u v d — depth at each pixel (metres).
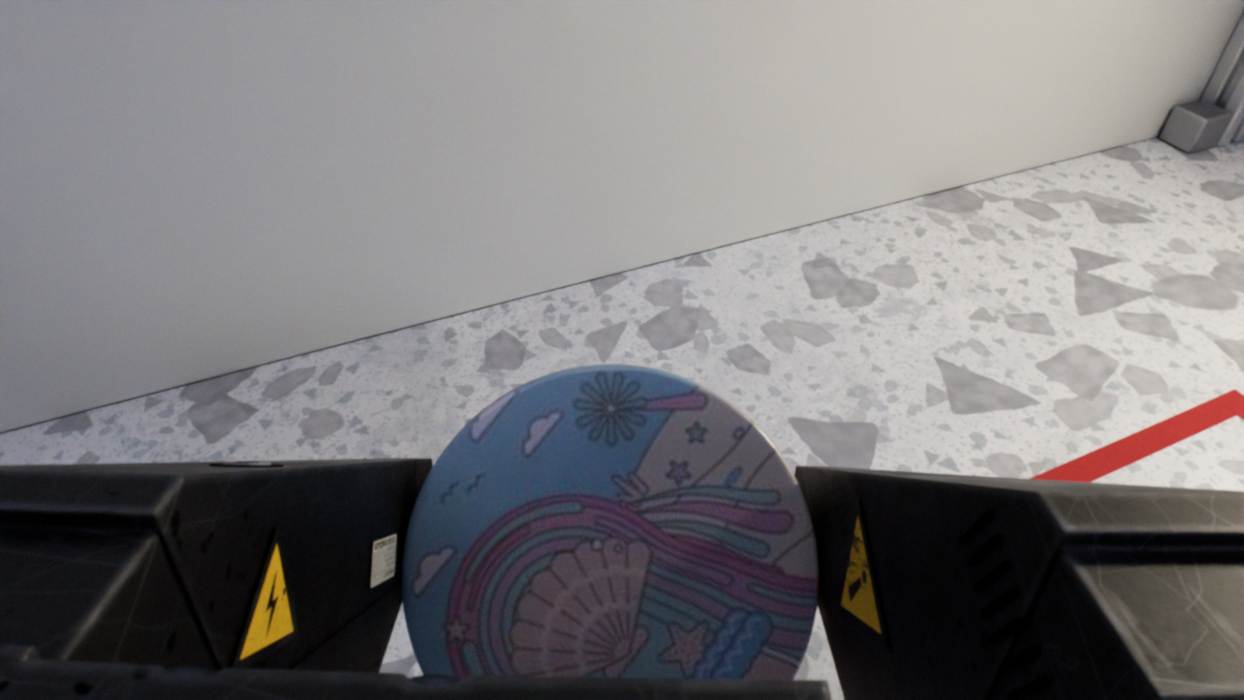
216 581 0.069
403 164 0.327
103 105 0.268
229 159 0.297
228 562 0.071
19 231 0.284
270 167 0.306
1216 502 0.064
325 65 0.289
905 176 0.453
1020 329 0.372
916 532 0.091
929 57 0.400
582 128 0.349
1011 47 0.418
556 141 0.349
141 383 0.347
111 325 0.323
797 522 0.132
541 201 0.367
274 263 0.334
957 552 0.080
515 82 0.323
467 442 0.133
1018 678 0.067
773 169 0.410
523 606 0.129
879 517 0.104
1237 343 0.360
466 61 0.309
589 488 0.132
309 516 0.091
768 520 0.132
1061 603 0.061
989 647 0.072
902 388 0.343
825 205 0.443
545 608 0.129
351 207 0.331
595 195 0.376
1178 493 0.065
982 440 0.318
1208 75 0.503
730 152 0.391
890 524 0.099
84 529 0.060
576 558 0.130
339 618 0.101
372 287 0.362
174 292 0.324
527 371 0.358
